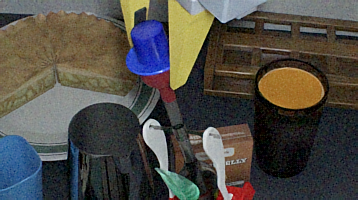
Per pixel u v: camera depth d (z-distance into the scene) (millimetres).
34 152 773
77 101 952
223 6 351
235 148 822
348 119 937
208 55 950
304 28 1054
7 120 929
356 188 863
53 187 867
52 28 996
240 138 821
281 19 1003
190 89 975
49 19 1010
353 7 1017
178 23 410
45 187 867
